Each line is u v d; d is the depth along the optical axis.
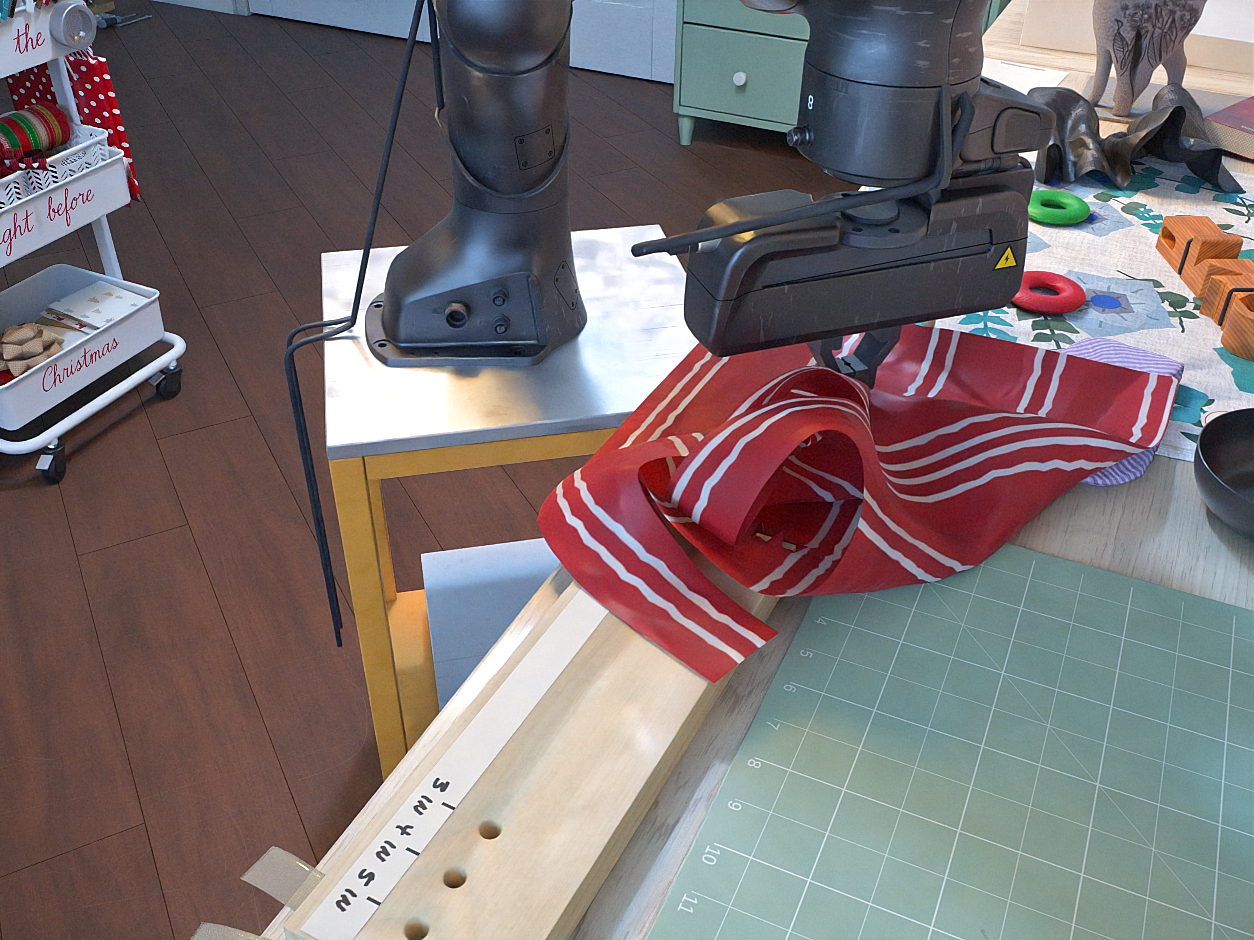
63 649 1.839
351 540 1.100
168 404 2.389
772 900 0.481
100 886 1.506
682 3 3.270
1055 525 0.680
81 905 1.484
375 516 1.526
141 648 1.842
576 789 0.498
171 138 3.529
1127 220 1.008
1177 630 0.608
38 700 1.755
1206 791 0.526
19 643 1.849
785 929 0.470
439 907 0.453
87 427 2.321
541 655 0.560
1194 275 0.902
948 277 0.665
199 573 1.983
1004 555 0.654
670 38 3.840
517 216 1.092
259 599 1.933
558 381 1.121
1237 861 0.498
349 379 1.121
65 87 2.161
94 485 2.173
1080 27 1.363
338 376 1.125
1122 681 0.579
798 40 3.187
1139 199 1.043
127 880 1.513
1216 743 0.548
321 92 3.859
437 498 2.151
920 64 0.557
